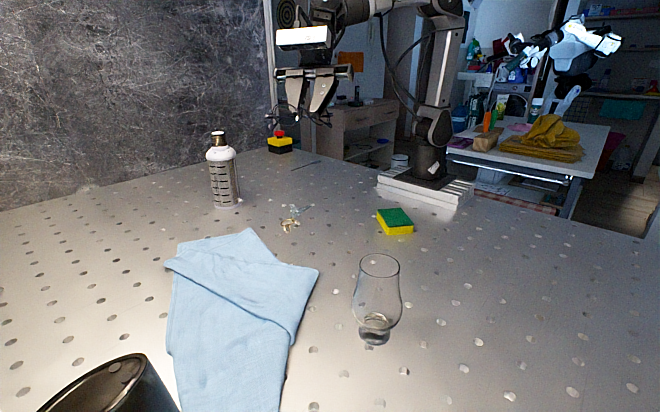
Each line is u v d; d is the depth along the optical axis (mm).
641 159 3215
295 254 597
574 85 2530
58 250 611
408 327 436
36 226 697
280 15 3466
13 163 754
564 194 2211
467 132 2047
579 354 396
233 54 1085
